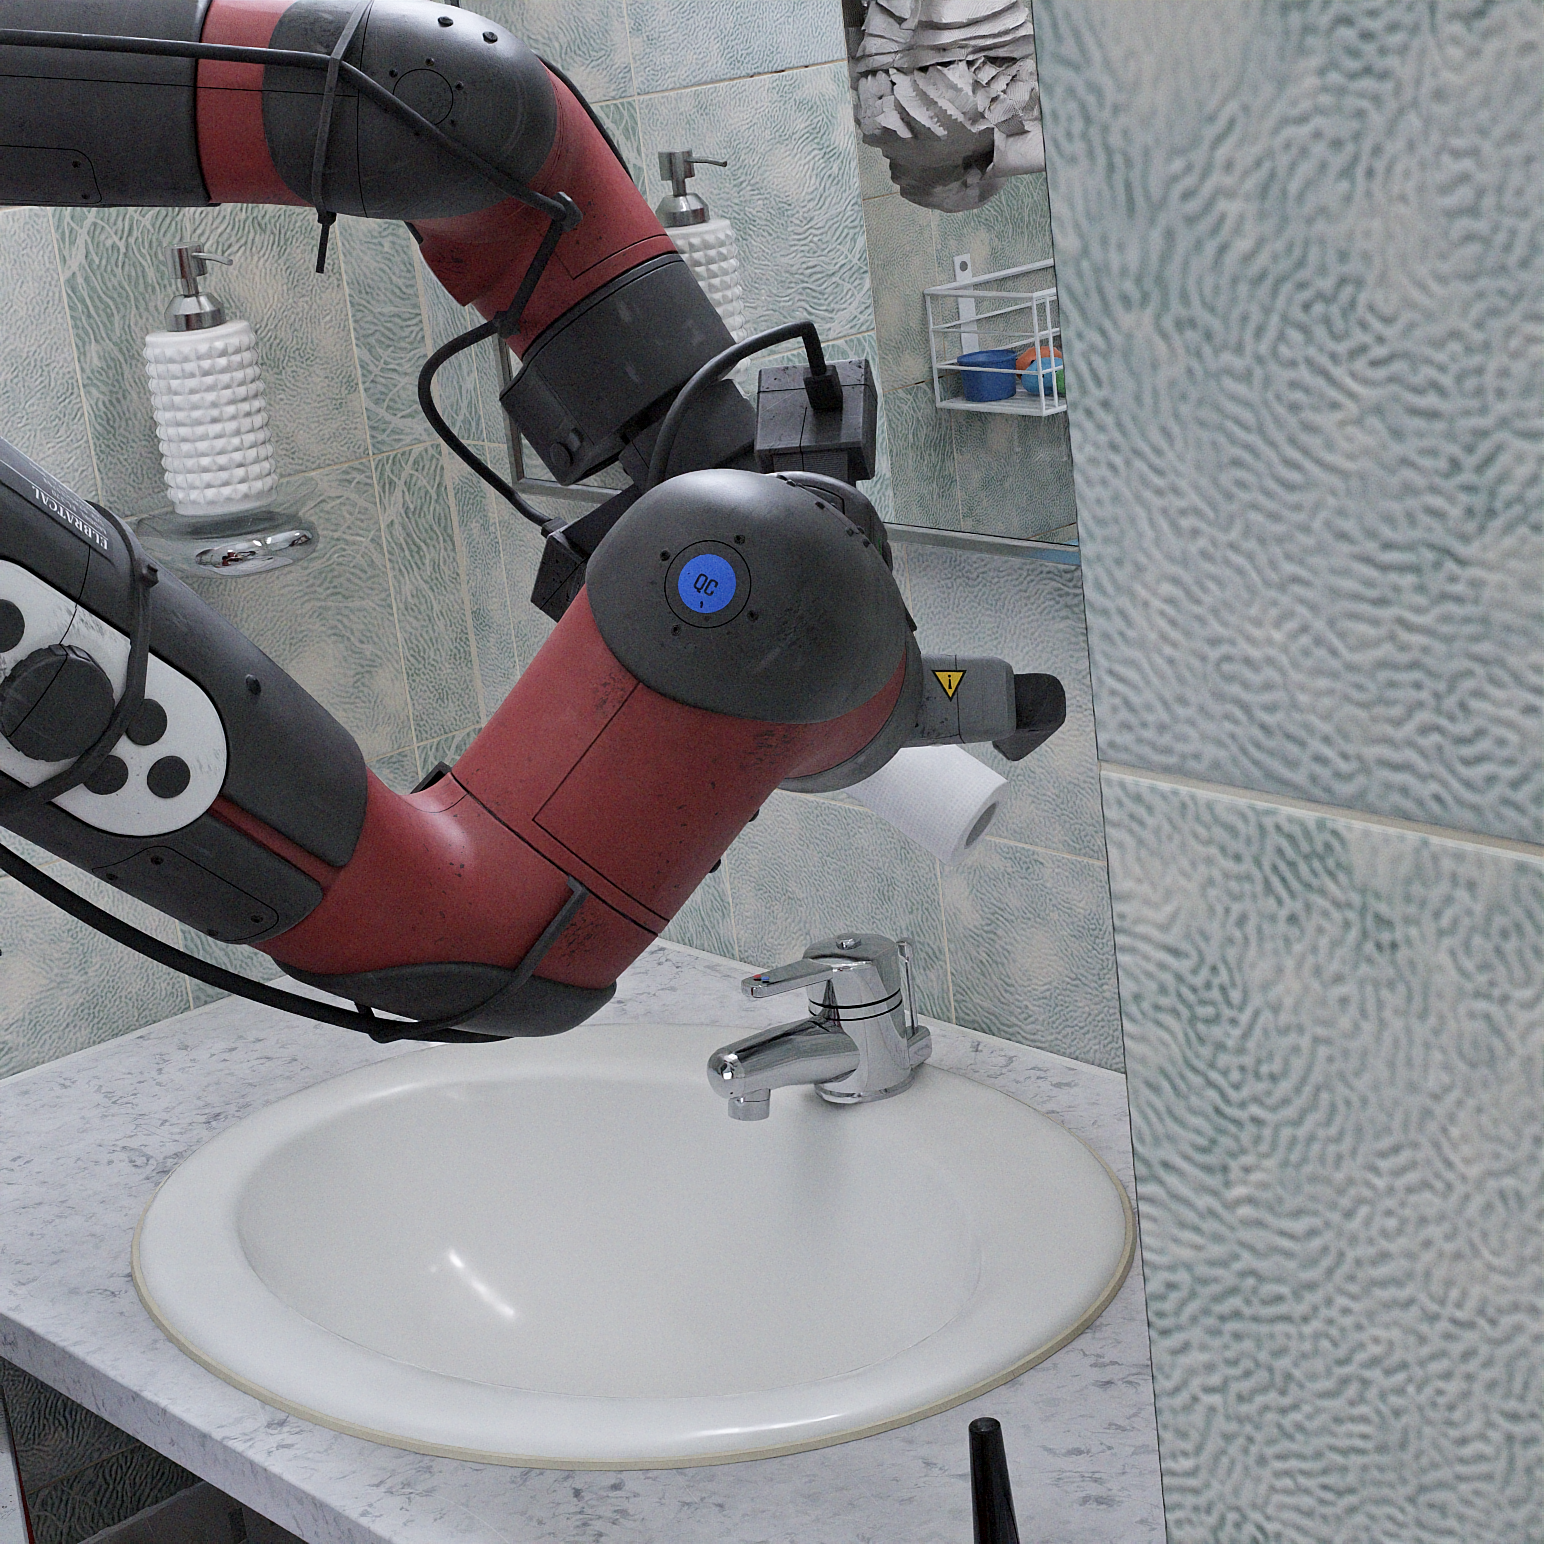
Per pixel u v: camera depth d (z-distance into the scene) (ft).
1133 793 1.731
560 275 4.263
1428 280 1.481
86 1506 6.800
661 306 4.283
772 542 3.089
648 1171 6.067
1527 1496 1.649
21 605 2.686
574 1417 4.734
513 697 3.193
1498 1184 1.604
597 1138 6.119
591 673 3.127
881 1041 5.764
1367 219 1.499
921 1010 6.266
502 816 3.119
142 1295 5.396
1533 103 1.410
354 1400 4.880
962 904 6.079
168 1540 6.511
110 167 3.908
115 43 3.812
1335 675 1.594
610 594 3.127
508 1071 6.174
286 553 6.229
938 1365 4.762
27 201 3.989
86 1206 5.828
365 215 3.968
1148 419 1.644
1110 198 1.622
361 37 3.878
